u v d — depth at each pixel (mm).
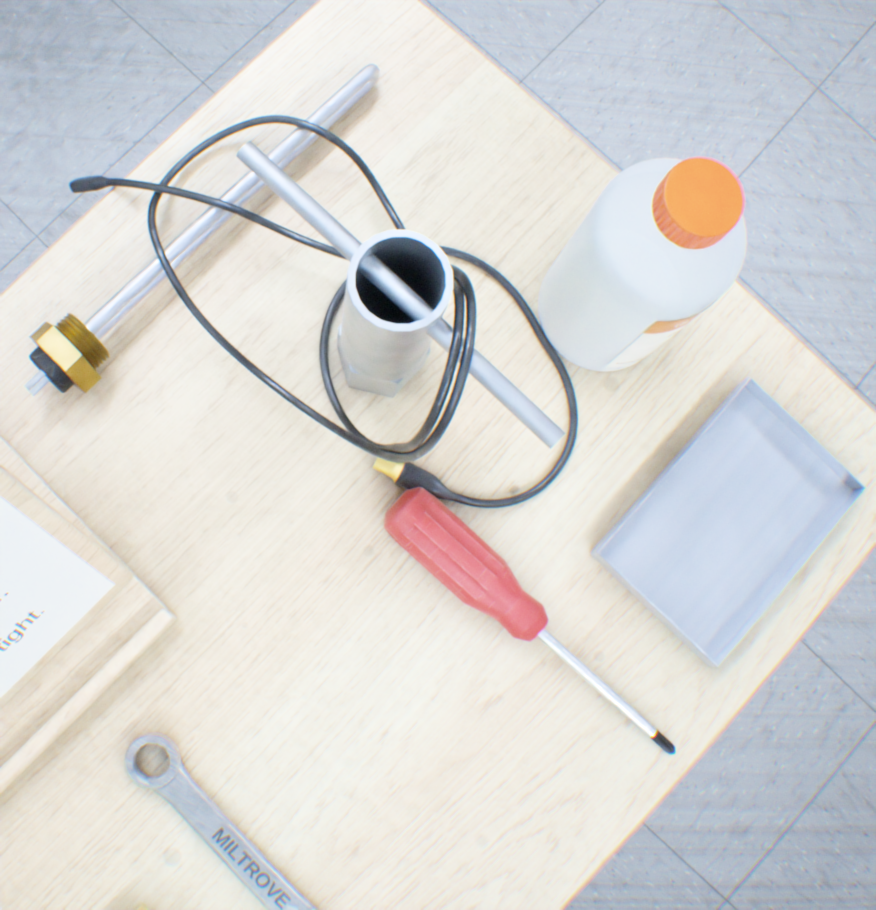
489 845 599
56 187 1593
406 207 681
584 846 599
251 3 1659
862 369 1540
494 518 640
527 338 664
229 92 697
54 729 591
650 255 514
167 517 639
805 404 656
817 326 1554
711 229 483
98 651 613
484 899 592
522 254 675
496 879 595
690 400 656
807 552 628
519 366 660
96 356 630
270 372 658
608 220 527
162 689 618
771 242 1581
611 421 653
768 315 668
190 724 614
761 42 1653
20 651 588
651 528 638
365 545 637
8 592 557
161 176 685
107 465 646
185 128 692
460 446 649
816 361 662
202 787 606
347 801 605
